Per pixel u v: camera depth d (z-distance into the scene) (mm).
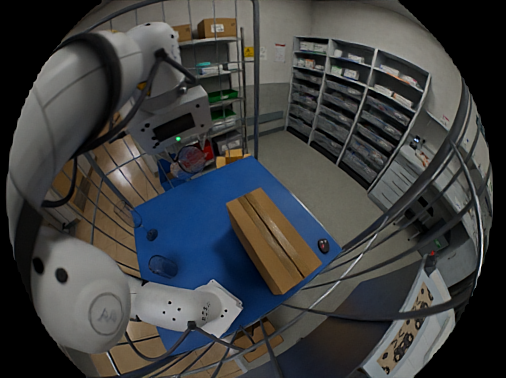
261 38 1378
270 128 2724
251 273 453
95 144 77
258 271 454
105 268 57
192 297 197
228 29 939
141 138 187
